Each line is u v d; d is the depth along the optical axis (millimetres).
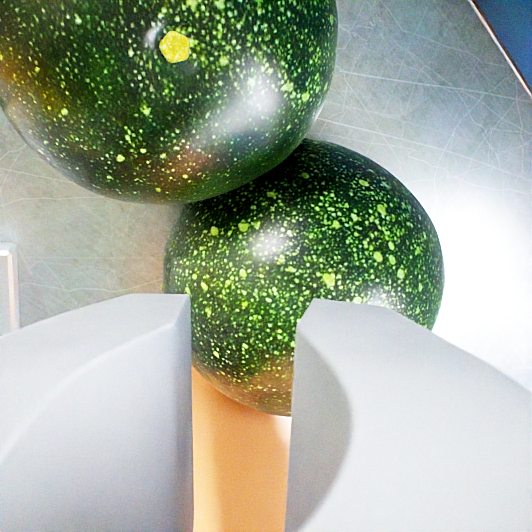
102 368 68
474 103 287
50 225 269
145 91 143
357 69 267
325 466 72
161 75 142
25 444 52
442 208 309
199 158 158
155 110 146
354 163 202
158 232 282
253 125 156
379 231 186
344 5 253
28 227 267
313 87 164
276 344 185
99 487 71
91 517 70
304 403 81
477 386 64
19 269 275
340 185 190
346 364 68
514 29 248
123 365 73
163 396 84
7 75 151
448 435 53
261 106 154
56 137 156
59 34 138
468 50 274
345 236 182
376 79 271
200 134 152
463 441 52
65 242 274
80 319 85
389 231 188
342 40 260
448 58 274
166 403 86
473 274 333
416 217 200
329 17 162
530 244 333
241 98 149
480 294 341
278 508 192
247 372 195
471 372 68
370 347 76
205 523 186
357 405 57
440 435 53
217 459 209
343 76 267
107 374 69
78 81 142
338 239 181
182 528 104
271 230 183
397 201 197
